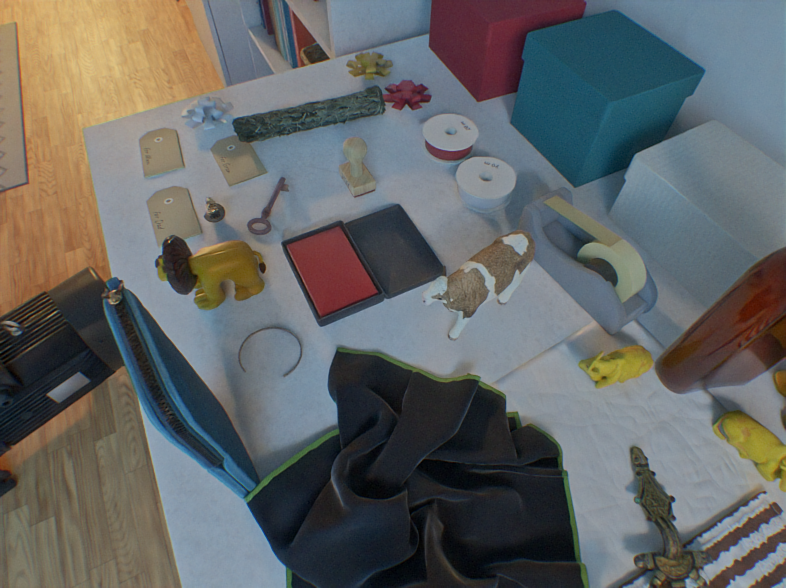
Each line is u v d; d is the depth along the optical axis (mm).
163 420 244
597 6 683
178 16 2284
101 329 1058
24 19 2286
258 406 436
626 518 384
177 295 502
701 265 480
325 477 397
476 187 558
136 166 611
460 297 426
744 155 496
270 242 542
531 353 467
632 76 513
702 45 569
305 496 384
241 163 611
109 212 567
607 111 497
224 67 1698
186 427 253
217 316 488
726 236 438
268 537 371
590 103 512
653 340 475
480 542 372
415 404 418
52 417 1071
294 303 498
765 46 507
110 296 268
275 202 577
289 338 475
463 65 690
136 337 259
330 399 440
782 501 391
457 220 562
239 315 489
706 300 492
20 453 1136
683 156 494
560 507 388
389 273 516
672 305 499
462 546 372
